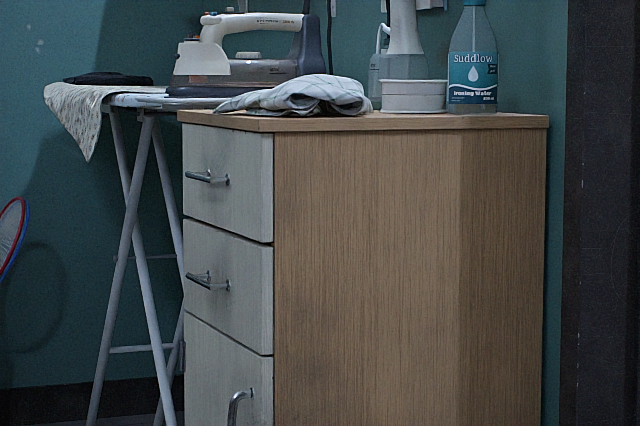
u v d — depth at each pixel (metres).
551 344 2.041
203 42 2.337
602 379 1.974
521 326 2.020
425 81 2.035
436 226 1.952
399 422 1.962
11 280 3.534
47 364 3.590
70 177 3.563
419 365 1.965
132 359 3.674
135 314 3.664
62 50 3.523
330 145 1.880
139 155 2.724
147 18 3.596
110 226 3.615
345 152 1.889
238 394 1.907
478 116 1.953
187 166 2.181
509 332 2.014
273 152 1.856
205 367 2.127
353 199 1.901
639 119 1.953
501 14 2.145
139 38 3.593
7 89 3.482
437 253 1.957
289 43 3.033
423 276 1.953
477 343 1.996
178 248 2.971
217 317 2.059
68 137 3.551
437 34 2.355
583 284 1.946
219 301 2.046
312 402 1.909
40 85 3.511
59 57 3.522
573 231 1.954
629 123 1.948
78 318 3.608
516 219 1.999
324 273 1.896
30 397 3.571
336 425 1.926
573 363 1.967
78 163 3.567
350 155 1.893
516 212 1.998
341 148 1.887
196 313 2.163
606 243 1.954
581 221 1.936
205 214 2.098
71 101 2.760
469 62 1.990
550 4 2.009
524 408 2.036
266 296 1.870
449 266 1.966
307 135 1.866
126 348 3.135
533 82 2.062
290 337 1.887
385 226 1.923
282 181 1.860
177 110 2.202
